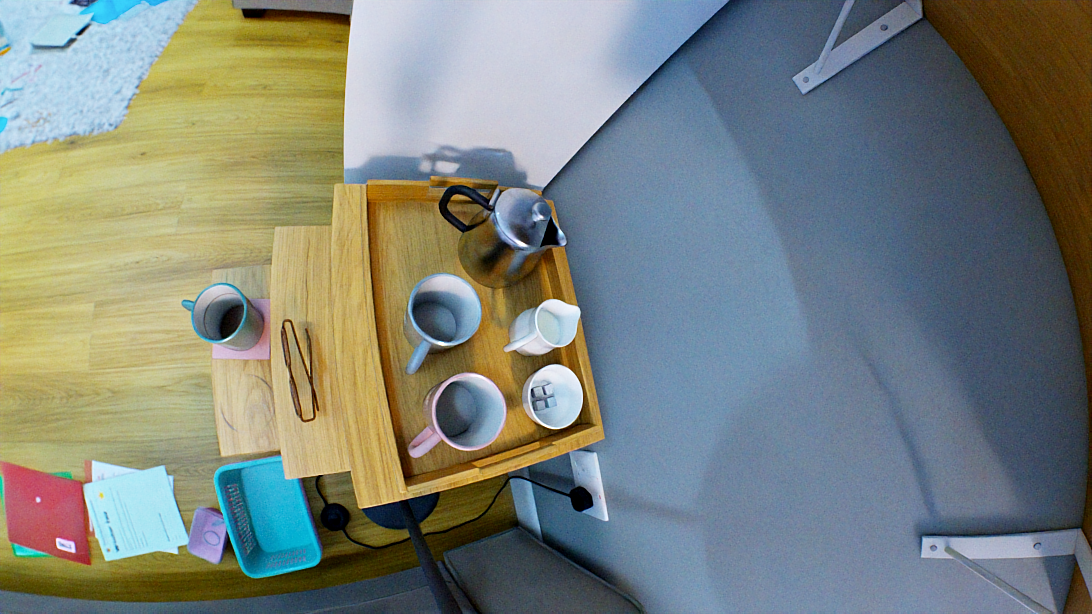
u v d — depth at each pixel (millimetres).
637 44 320
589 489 582
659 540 435
